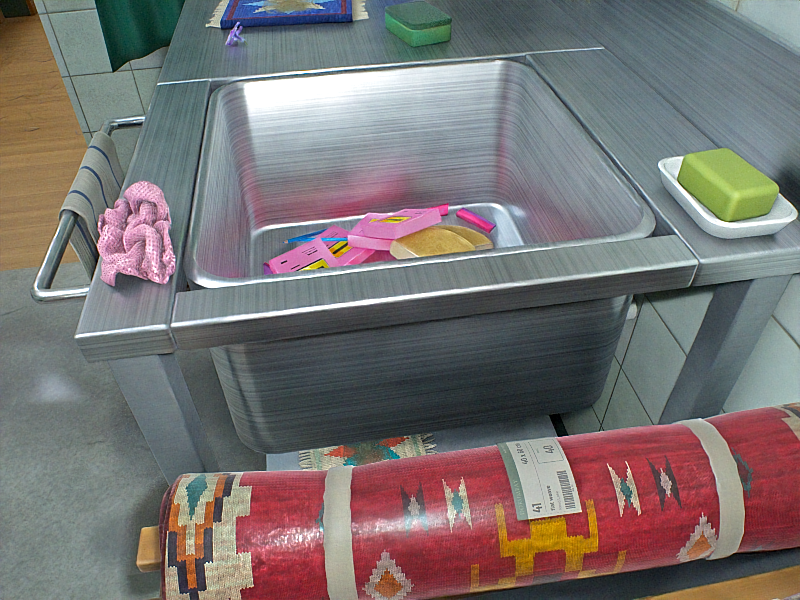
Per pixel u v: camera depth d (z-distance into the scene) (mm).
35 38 3473
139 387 502
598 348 613
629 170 600
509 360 602
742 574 628
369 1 1014
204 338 464
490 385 623
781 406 452
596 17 862
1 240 2001
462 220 944
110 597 1141
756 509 401
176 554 370
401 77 815
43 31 3560
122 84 1515
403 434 655
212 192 632
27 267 1891
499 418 664
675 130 661
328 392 591
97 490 1311
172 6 1346
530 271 489
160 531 381
